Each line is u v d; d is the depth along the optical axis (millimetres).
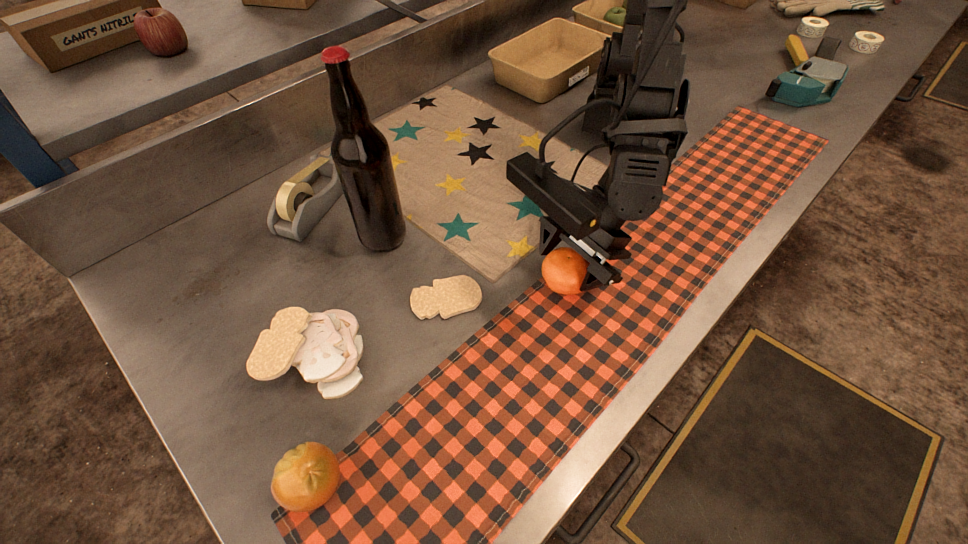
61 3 763
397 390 561
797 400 1468
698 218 732
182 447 523
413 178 810
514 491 485
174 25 750
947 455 1360
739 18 1183
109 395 1539
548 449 512
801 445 1380
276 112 775
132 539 1269
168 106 708
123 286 672
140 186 687
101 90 712
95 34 766
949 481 1315
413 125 911
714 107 930
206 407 552
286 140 817
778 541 1226
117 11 774
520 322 617
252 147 779
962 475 1325
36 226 621
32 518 1307
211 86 736
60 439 1449
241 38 814
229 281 674
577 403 544
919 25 1136
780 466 1344
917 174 2148
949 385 1496
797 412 1444
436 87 1003
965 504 1277
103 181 649
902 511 1264
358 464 505
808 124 887
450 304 628
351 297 651
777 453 1367
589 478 493
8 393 1552
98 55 784
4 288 1839
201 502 486
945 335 1612
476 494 484
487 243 708
